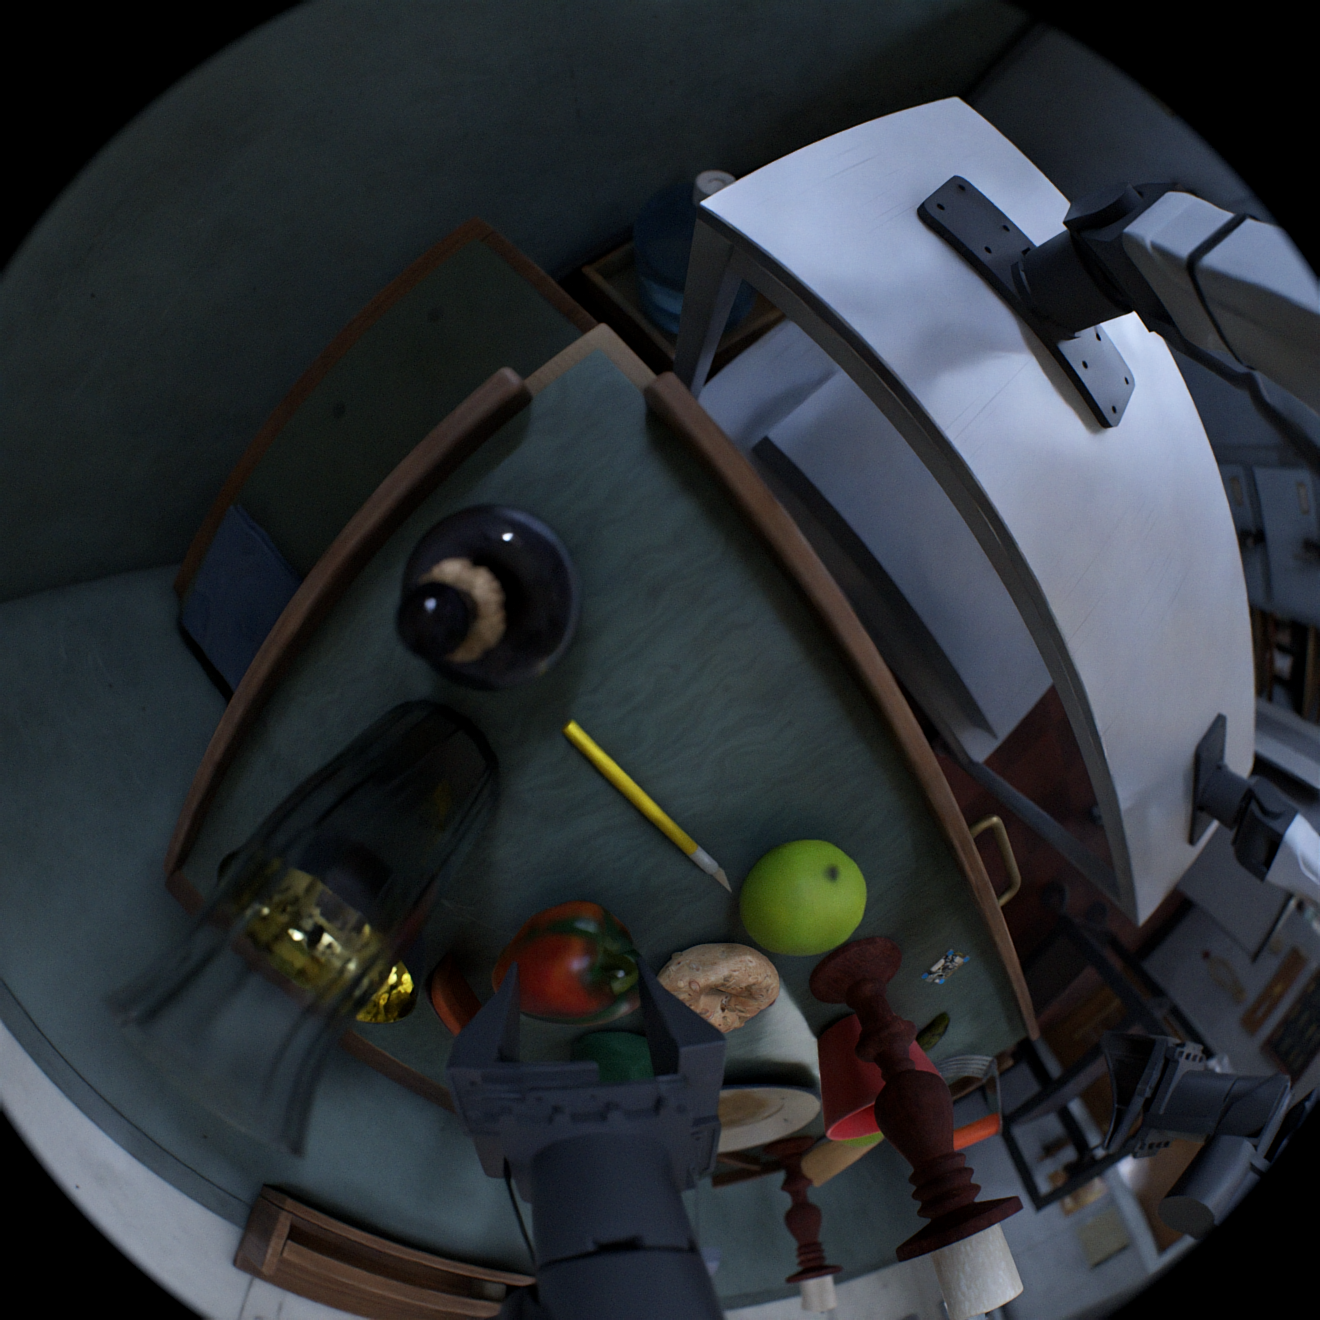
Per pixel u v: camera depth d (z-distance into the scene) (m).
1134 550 0.218
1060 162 0.274
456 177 0.301
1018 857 1.207
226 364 0.315
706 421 0.171
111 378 0.172
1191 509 0.203
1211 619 0.233
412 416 0.414
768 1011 0.314
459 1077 0.130
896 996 0.320
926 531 0.602
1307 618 0.365
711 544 0.210
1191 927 1.332
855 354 0.206
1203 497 0.198
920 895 0.281
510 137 0.274
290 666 0.222
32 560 0.192
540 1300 0.051
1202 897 0.616
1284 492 0.314
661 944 0.284
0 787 0.126
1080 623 0.236
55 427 0.136
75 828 0.210
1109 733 0.263
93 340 0.117
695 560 0.212
